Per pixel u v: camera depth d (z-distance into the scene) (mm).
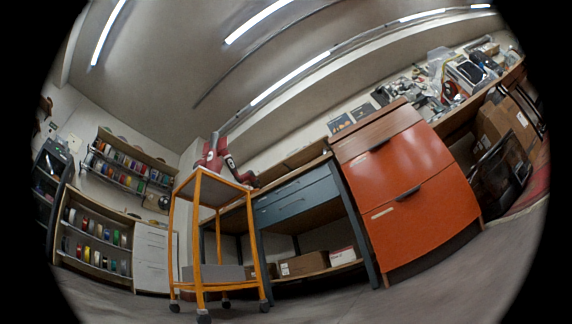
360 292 719
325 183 1088
